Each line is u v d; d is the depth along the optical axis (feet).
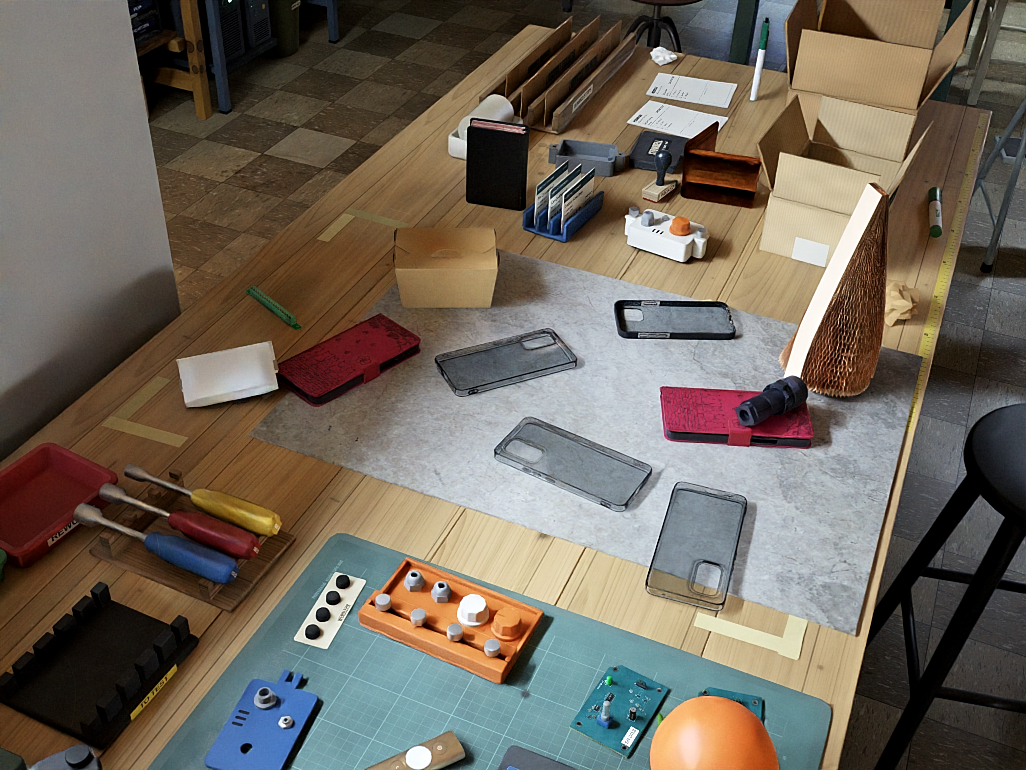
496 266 4.818
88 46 4.239
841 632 3.610
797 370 4.536
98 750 3.175
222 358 4.388
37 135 4.106
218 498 3.762
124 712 3.236
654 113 6.615
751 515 3.996
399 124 13.183
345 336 4.643
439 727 3.264
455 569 3.754
